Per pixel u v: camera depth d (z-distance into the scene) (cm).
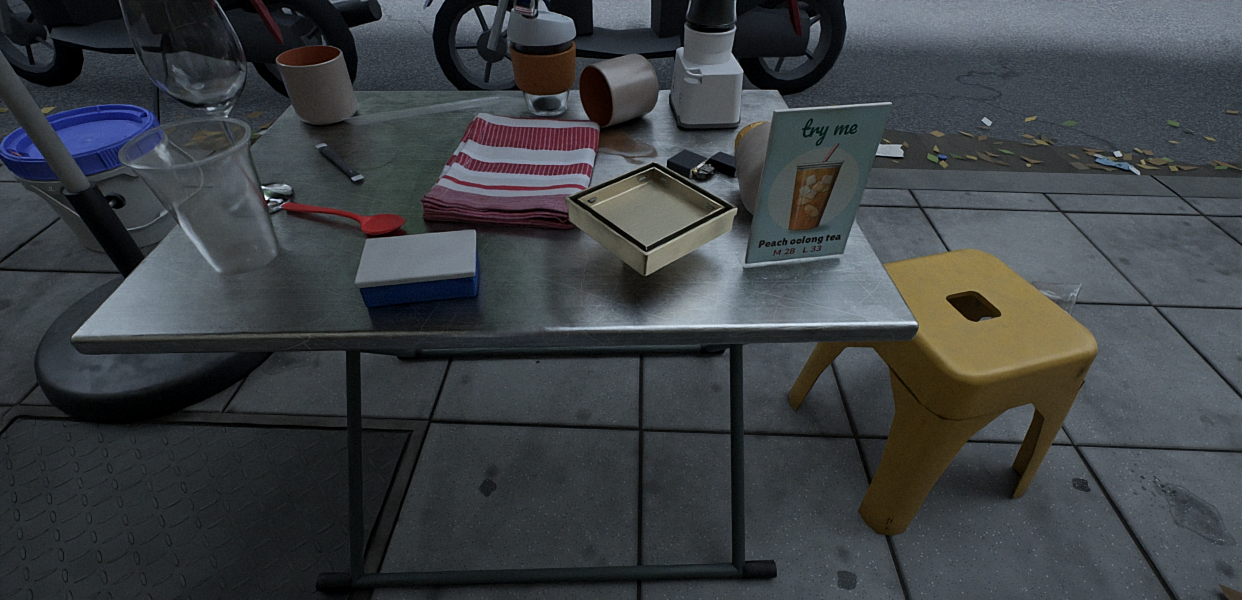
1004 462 103.0
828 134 47.0
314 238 58.1
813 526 93.7
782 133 46.2
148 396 105.9
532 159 68.8
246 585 85.9
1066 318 82.7
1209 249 151.8
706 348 120.1
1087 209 165.8
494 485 98.7
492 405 111.4
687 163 67.8
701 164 67.9
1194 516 95.6
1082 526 94.2
